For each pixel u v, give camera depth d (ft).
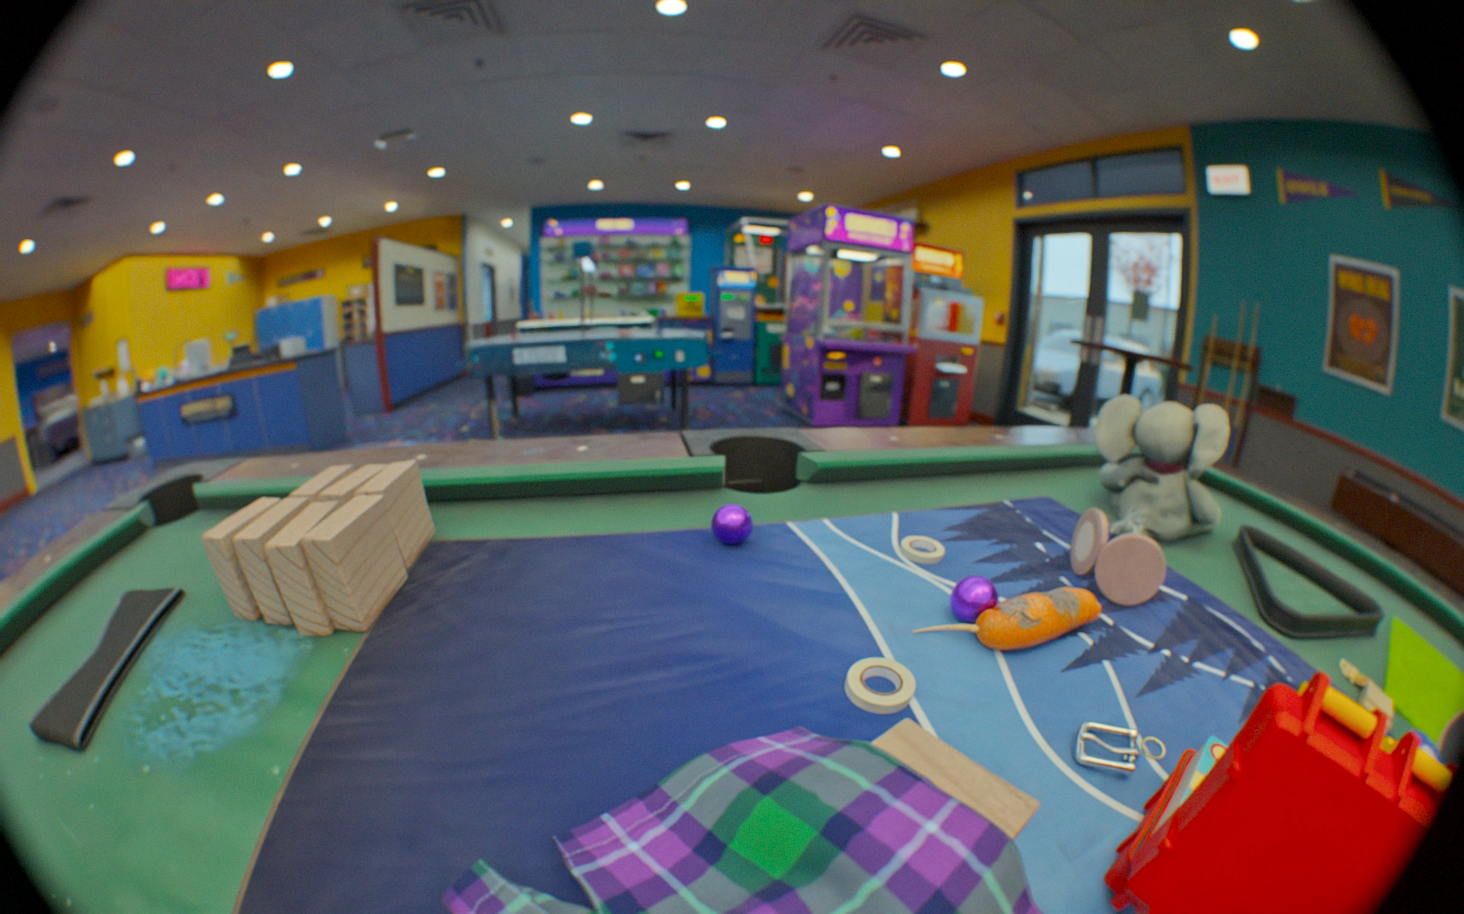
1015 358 12.830
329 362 10.690
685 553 1.498
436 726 0.753
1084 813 0.519
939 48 5.863
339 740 0.650
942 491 2.056
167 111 2.731
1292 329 3.886
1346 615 0.556
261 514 0.982
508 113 9.483
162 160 4.111
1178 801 0.356
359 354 14.050
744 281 17.982
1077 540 1.344
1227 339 5.540
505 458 1.963
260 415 9.144
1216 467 2.160
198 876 0.222
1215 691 0.668
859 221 10.731
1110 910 0.316
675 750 0.774
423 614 1.095
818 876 0.457
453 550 1.436
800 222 12.070
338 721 0.695
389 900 0.381
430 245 20.434
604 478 1.832
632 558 1.457
